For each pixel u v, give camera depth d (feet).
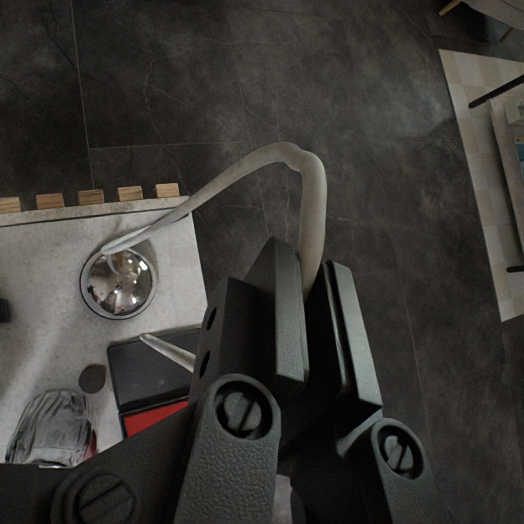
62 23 4.411
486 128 7.006
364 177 5.762
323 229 0.312
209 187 0.592
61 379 1.364
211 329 0.271
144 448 0.171
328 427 0.230
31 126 4.149
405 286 5.781
